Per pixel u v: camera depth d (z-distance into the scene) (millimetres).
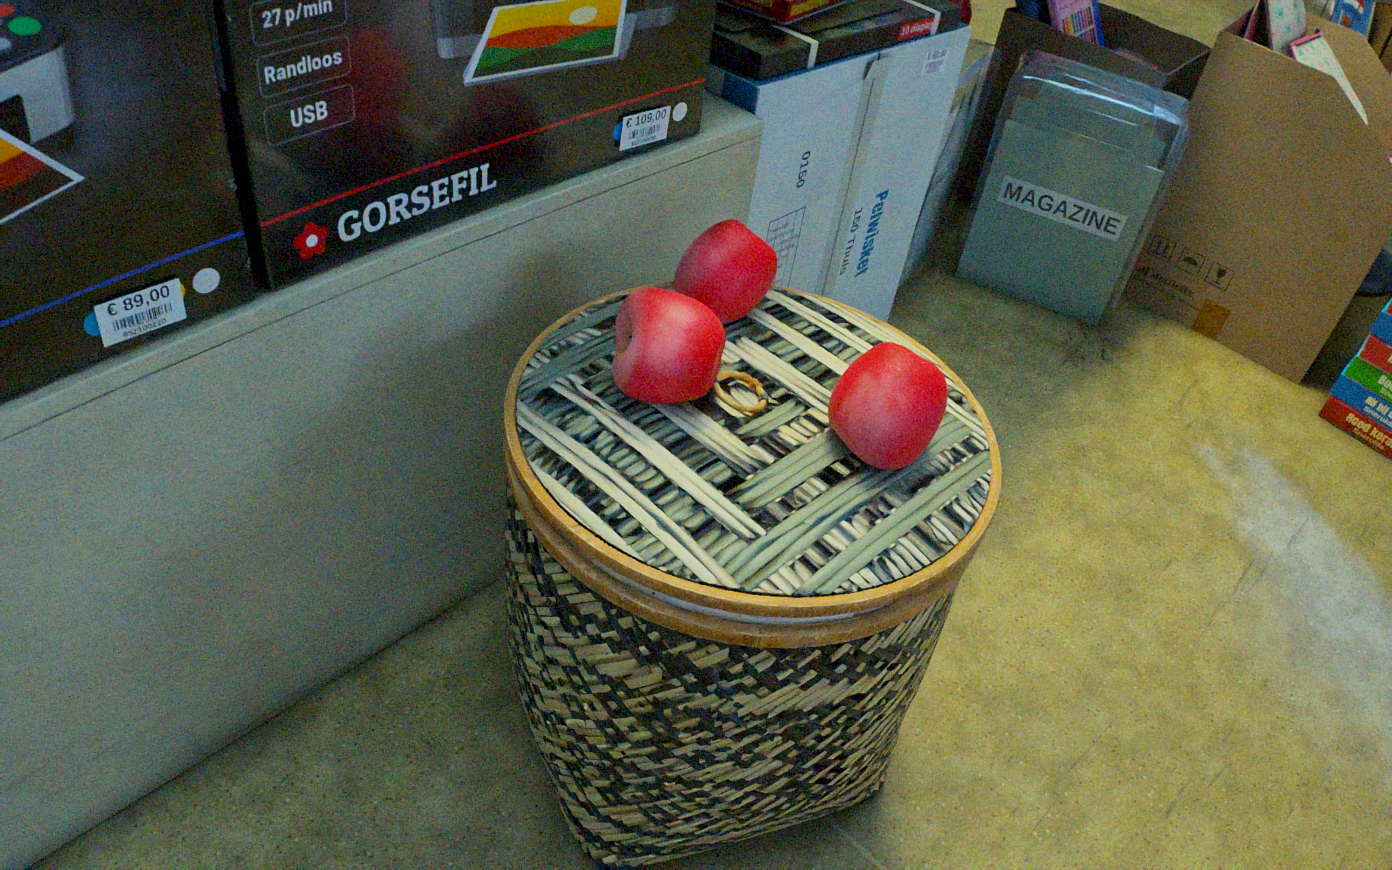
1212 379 1642
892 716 839
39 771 798
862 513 701
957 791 1030
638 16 839
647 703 740
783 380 806
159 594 798
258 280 742
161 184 615
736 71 1057
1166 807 1033
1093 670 1164
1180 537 1348
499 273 884
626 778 816
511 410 759
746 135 1029
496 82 771
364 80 683
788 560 663
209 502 785
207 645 874
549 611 757
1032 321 1703
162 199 622
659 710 741
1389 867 990
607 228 956
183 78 584
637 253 1013
